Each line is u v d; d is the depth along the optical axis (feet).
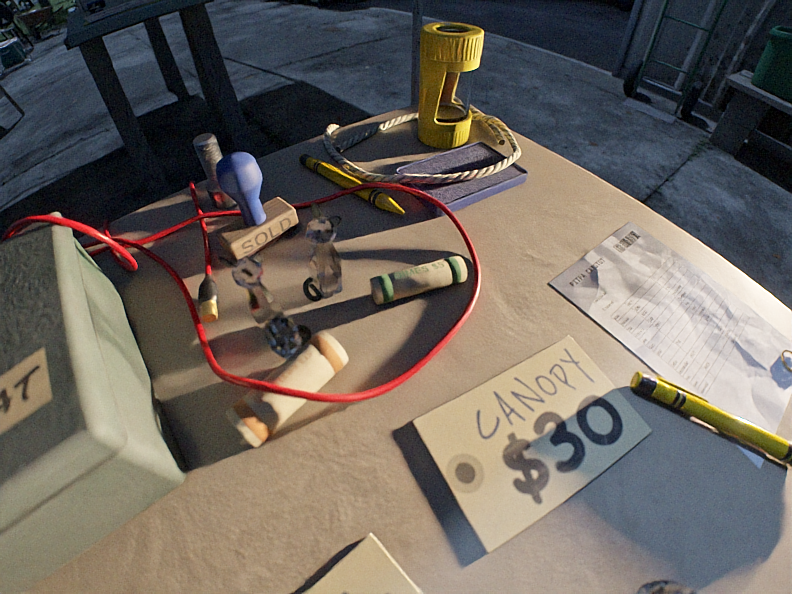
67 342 0.448
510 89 7.338
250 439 0.571
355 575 0.493
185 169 5.633
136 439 0.461
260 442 0.599
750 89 4.857
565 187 1.078
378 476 0.587
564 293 0.815
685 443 0.589
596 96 7.254
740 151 6.028
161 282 0.874
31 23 20.354
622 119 6.544
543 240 0.928
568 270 0.860
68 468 0.367
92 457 0.386
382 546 0.521
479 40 0.957
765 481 0.526
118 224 1.035
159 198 4.824
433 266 0.792
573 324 0.763
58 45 17.207
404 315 0.790
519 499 0.551
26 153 6.885
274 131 6.292
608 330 0.749
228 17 14.067
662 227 0.961
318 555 0.515
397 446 0.618
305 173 1.152
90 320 0.534
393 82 7.616
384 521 0.544
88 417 0.382
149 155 4.480
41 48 18.074
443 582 0.487
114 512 0.488
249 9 14.950
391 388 0.664
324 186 1.101
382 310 0.800
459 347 0.737
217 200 1.024
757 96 4.821
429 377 0.698
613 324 0.758
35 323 0.470
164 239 0.977
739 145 5.654
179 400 0.677
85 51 3.411
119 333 0.666
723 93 6.331
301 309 0.808
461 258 0.810
